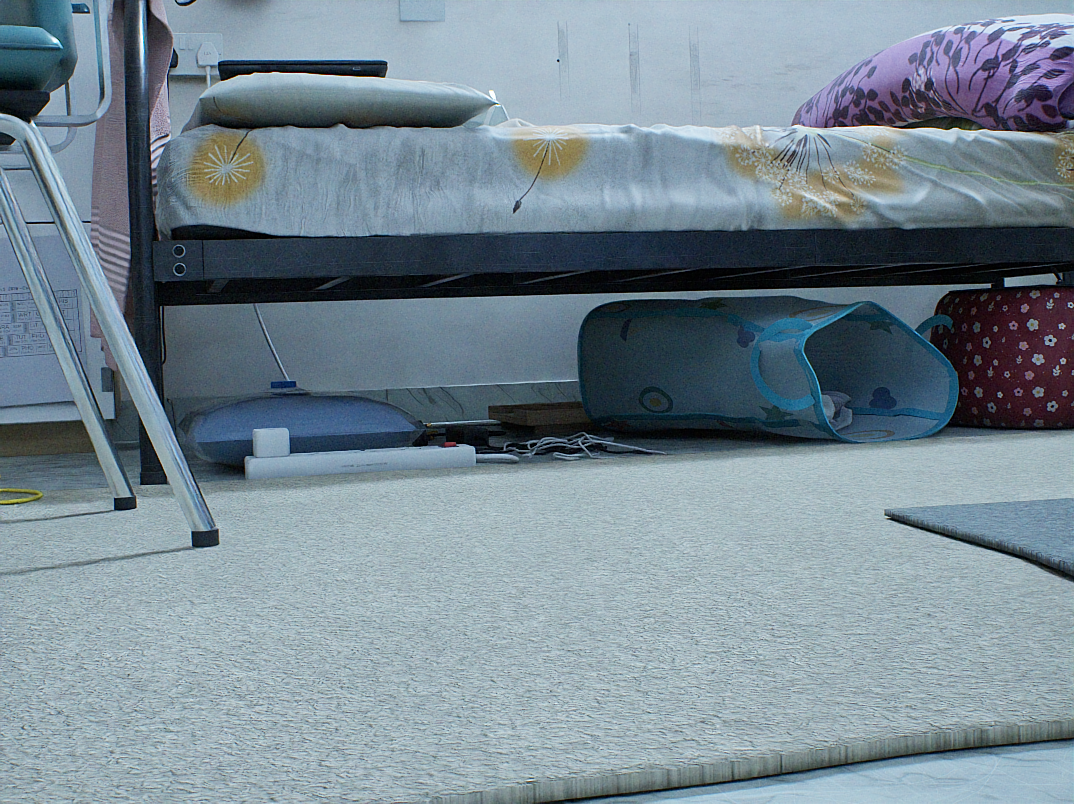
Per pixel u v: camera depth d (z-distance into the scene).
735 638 0.760
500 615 0.849
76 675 0.724
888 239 2.054
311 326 2.893
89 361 2.455
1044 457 1.710
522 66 2.998
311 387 2.897
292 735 0.598
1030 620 0.773
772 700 0.619
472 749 0.557
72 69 1.257
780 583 0.921
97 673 0.727
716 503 1.373
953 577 0.915
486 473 1.762
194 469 2.058
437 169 1.903
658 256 1.957
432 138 1.899
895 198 2.051
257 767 0.544
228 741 0.591
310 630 0.823
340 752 0.564
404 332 2.946
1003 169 2.132
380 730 0.601
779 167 2.031
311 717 0.627
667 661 0.712
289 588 0.972
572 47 3.026
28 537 1.293
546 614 0.847
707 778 0.524
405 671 0.711
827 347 2.391
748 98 3.141
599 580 0.960
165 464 1.189
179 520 1.391
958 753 0.553
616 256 1.941
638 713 0.608
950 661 0.686
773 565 0.994
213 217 1.817
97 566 1.102
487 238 1.891
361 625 0.833
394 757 0.550
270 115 1.851
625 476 1.675
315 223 1.849
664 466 1.784
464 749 0.558
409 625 0.829
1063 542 0.991
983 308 2.259
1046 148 2.155
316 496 1.574
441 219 1.881
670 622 0.810
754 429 2.231
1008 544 0.996
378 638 0.794
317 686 0.685
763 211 1.989
